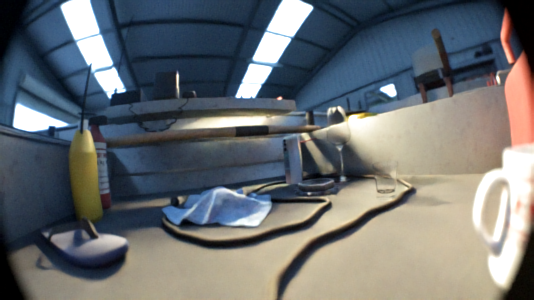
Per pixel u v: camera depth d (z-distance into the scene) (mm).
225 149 813
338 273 114
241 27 3250
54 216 157
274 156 898
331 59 4646
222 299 99
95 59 2366
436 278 56
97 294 61
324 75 5064
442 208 141
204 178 732
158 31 2696
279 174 875
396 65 2760
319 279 112
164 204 418
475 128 173
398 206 209
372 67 3389
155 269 127
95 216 219
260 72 5236
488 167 137
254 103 731
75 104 3005
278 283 109
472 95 167
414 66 634
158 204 417
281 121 985
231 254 171
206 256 165
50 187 161
